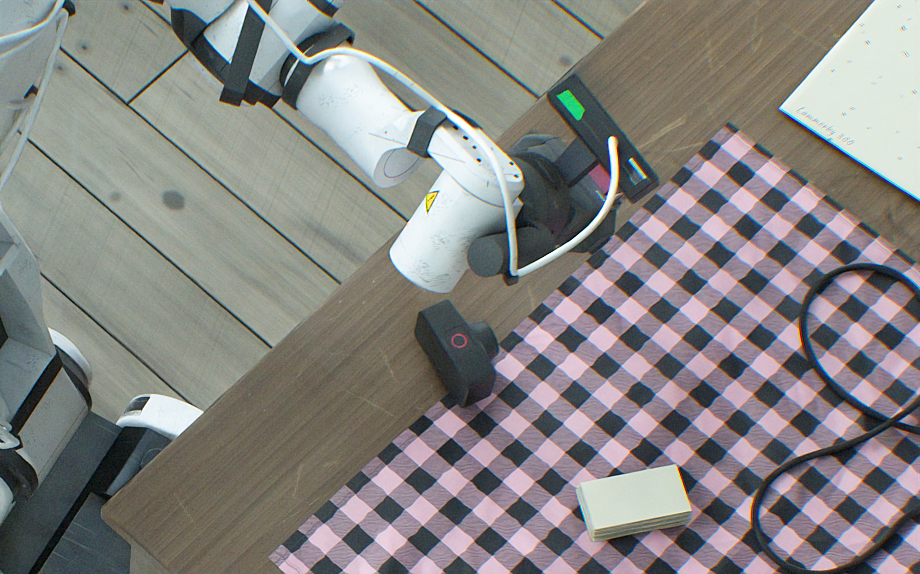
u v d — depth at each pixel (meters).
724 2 2.555
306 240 3.457
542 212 2.134
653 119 2.498
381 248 2.432
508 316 2.406
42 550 3.079
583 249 2.235
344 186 3.492
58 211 3.462
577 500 2.331
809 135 2.496
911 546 2.323
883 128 2.494
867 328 2.412
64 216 3.459
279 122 3.530
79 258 3.434
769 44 2.537
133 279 3.424
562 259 2.433
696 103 2.507
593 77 2.516
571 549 2.311
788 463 2.345
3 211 2.429
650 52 2.529
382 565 2.299
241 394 2.364
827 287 2.428
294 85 2.163
